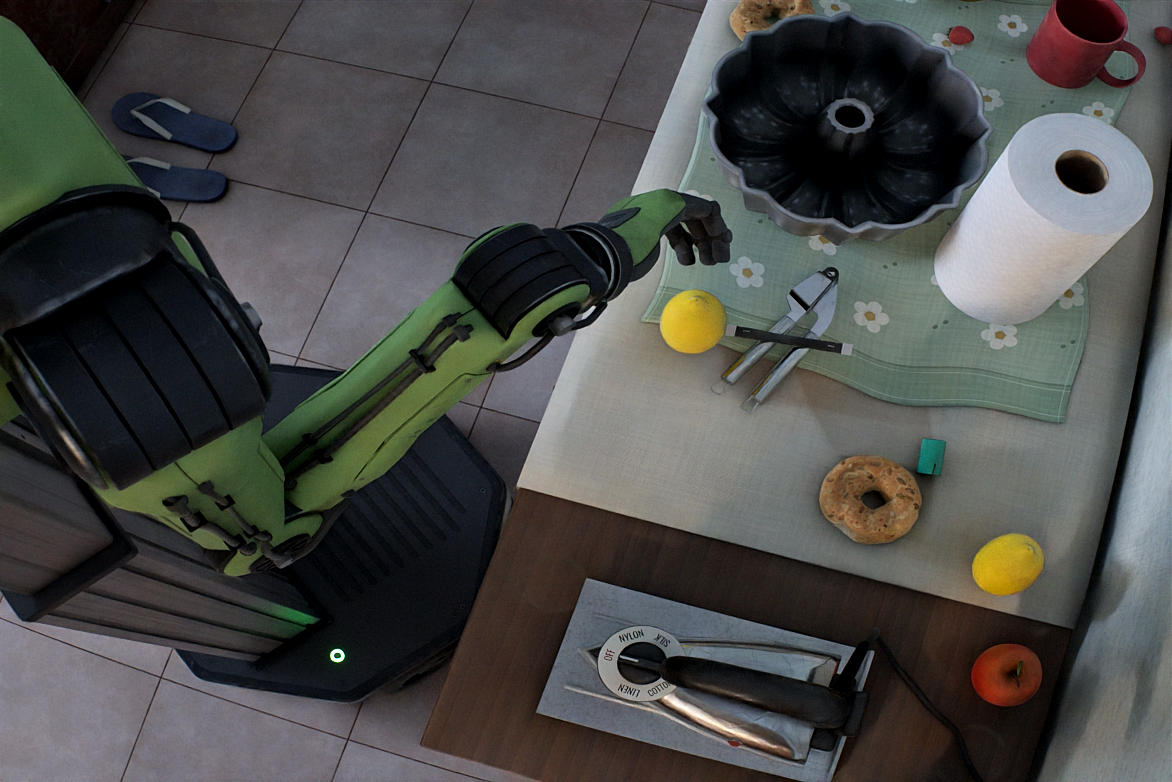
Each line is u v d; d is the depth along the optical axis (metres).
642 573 1.060
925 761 1.002
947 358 1.110
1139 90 1.211
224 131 2.084
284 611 1.387
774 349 1.113
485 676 1.032
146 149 2.091
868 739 1.010
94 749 1.750
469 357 0.806
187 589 1.080
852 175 1.141
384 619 1.574
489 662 1.035
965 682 1.025
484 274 0.783
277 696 1.781
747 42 1.110
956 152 1.144
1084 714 0.961
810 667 0.961
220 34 2.171
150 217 0.584
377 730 1.765
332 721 1.769
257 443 0.669
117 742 1.755
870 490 1.061
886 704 1.020
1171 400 1.023
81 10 2.028
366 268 2.009
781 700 0.869
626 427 1.092
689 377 1.107
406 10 2.181
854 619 1.045
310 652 1.560
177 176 2.054
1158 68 1.221
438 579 1.592
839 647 1.022
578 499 1.075
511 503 1.779
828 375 1.104
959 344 1.114
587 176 2.061
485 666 1.034
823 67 1.183
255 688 1.548
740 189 1.126
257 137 2.095
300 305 1.988
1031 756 1.001
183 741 1.757
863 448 1.085
